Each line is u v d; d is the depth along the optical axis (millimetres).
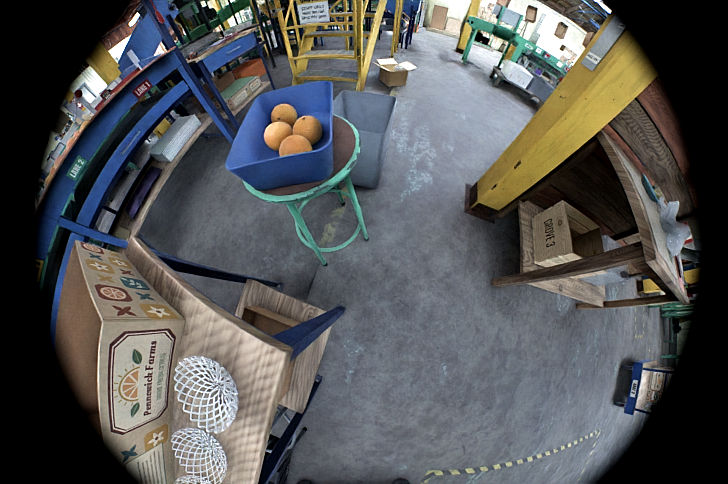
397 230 1036
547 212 678
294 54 2180
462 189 1153
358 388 747
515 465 456
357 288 925
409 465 558
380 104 874
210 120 873
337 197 1100
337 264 964
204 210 1063
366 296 912
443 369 780
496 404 678
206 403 118
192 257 940
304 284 923
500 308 887
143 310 105
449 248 1007
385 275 950
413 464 559
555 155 479
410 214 1073
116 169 370
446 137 1336
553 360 738
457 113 1495
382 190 1124
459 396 719
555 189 682
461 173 1203
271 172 287
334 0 1776
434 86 1694
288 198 347
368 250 994
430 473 523
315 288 918
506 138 1422
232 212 1058
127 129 539
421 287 932
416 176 1172
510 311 878
